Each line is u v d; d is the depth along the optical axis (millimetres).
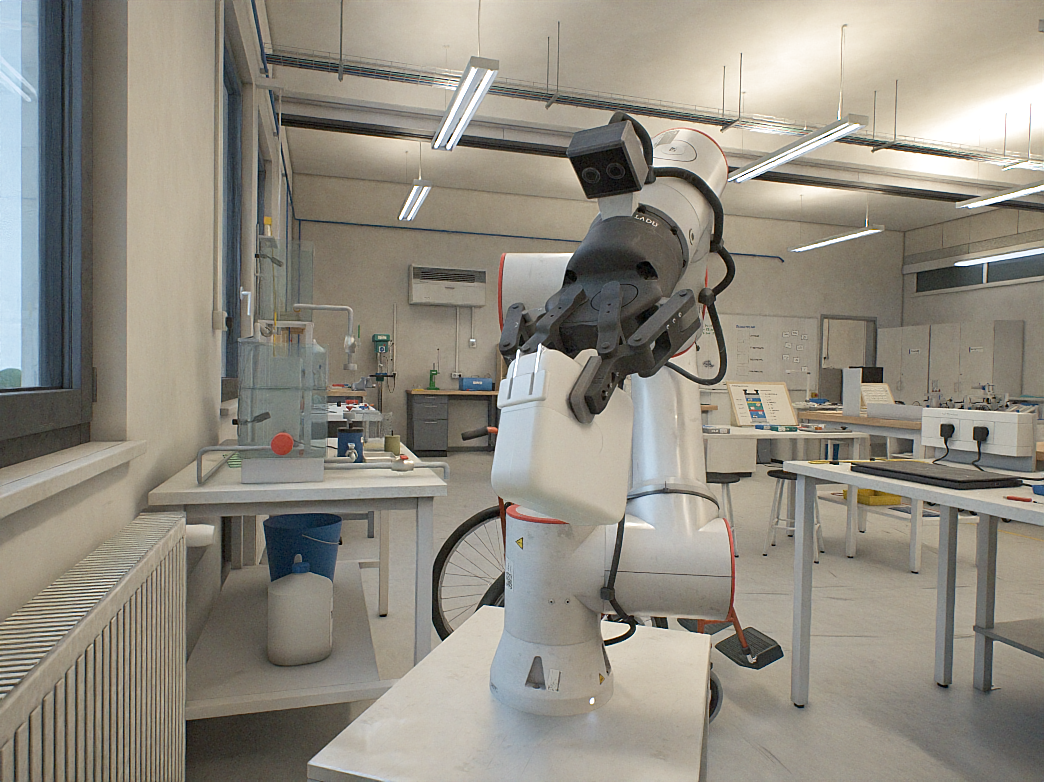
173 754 1340
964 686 2378
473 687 803
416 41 5141
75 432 1382
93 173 1458
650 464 824
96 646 876
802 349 10780
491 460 8403
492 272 9359
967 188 7573
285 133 7099
